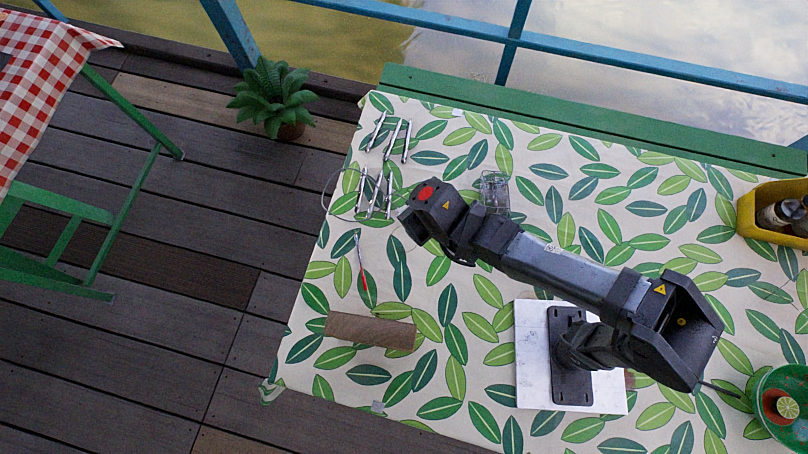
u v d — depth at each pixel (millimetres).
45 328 1637
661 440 812
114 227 1603
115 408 1541
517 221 959
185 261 1714
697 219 952
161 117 1933
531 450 811
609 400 824
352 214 973
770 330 872
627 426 821
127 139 1899
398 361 868
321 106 1933
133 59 2037
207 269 1701
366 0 1436
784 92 1288
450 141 1028
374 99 1070
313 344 883
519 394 831
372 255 941
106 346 1611
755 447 805
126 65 2027
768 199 938
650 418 825
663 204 965
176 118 1929
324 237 956
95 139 1903
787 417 795
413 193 642
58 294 1679
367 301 908
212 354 1594
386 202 968
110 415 1534
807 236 896
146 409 1538
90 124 1928
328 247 949
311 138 1880
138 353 1600
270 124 1636
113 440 1508
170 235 1748
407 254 940
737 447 806
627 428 820
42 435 1534
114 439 1509
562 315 867
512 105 1403
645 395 838
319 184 1807
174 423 1521
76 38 1222
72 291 1472
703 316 469
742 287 902
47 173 1851
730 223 948
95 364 1590
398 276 925
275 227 1750
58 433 1519
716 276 910
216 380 1564
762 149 1333
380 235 956
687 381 456
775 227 897
